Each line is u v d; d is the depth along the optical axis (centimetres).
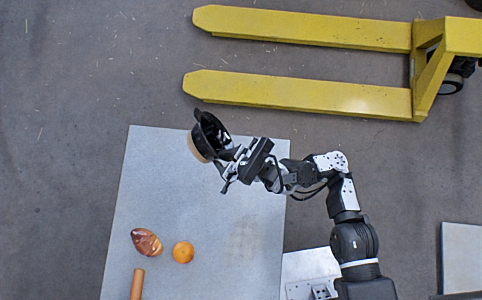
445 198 264.3
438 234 258.6
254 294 167.4
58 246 253.5
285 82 273.1
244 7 296.2
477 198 264.6
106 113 275.0
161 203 175.9
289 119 275.8
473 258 247.9
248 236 173.0
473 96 281.8
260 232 173.6
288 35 281.6
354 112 268.8
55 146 268.9
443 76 249.2
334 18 285.3
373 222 259.9
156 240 168.6
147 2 296.0
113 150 268.8
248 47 288.4
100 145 269.5
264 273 169.5
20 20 291.0
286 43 289.6
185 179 178.6
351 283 131.4
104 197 261.2
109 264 169.5
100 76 281.5
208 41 289.1
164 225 173.7
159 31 290.5
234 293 167.4
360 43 280.9
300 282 203.1
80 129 272.0
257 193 177.6
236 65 284.9
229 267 169.9
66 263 251.1
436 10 297.9
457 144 273.3
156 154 181.2
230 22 283.4
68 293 246.8
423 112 264.4
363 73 284.9
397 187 265.6
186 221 174.2
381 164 269.2
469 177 267.9
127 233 172.7
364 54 288.4
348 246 133.9
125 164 179.9
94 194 261.6
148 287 167.5
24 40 287.3
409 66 282.1
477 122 277.3
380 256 254.8
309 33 282.2
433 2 299.4
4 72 281.2
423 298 249.1
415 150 271.8
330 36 281.9
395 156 270.6
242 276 169.1
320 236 257.2
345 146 271.8
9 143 269.0
